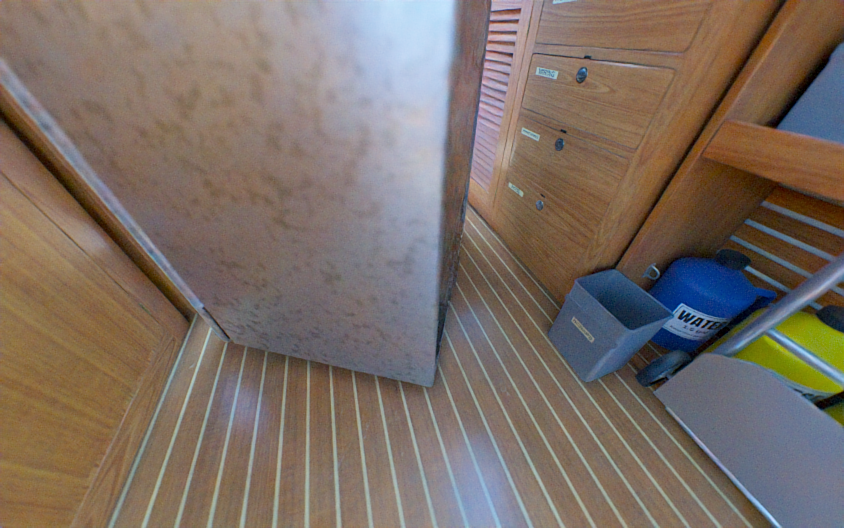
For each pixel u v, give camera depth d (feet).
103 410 1.738
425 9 0.718
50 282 1.585
